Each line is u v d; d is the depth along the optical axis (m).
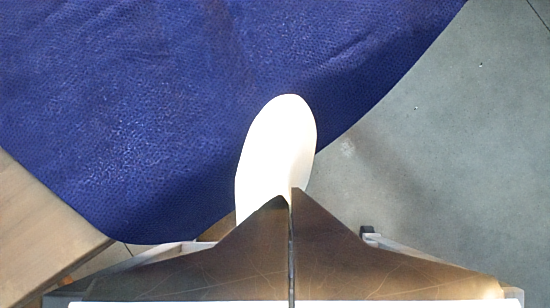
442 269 0.078
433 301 0.068
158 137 0.240
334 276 0.076
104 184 0.238
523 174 1.008
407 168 1.007
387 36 0.247
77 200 0.239
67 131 0.242
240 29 0.246
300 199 0.117
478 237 0.995
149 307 0.068
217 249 0.088
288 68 0.244
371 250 0.086
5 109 0.243
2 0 0.249
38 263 0.238
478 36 1.035
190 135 0.242
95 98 0.244
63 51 0.246
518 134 1.016
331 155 1.008
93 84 0.244
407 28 0.248
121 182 0.238
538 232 0.997
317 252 0.086
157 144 0.240
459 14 1.039
